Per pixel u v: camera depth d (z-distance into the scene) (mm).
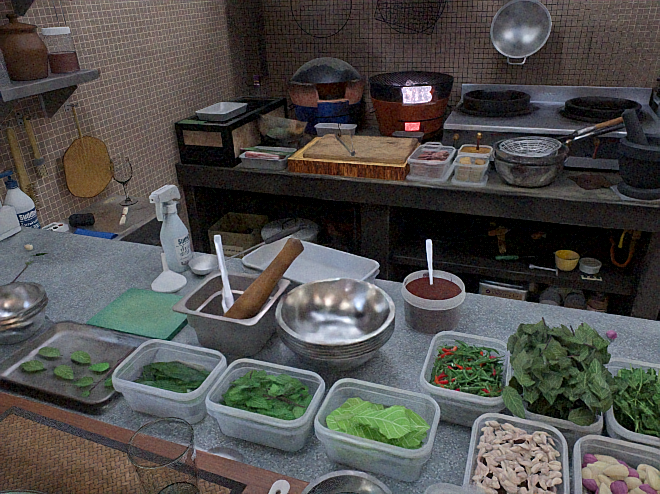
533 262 2291
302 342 877
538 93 2597
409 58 2771
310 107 2661
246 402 804
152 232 1899
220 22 2710
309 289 1033
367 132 2883
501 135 2237
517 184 2043
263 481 682
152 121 2315
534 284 2651
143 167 2297
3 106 1540
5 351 1043
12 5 1640
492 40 2511
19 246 1475
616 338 1004
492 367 858
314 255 1288
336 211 2909
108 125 2075
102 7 1974
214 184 2466
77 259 1390
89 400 873
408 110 2494
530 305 1114
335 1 2777
